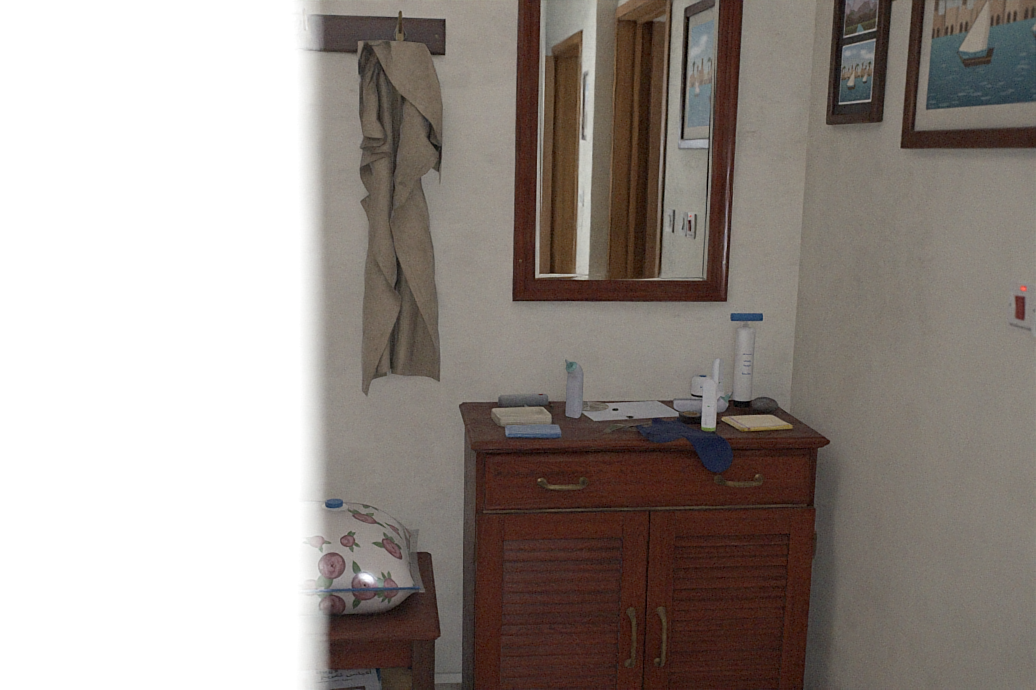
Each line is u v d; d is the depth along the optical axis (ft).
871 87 7.885
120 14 0.429
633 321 9.287
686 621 8.445
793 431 8.397
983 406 6.498
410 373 9.041
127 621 0.473
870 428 8.008
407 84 8.400
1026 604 6.068
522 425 8.294
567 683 8.392
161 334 0.453
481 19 8.688
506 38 8.738
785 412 9.018
